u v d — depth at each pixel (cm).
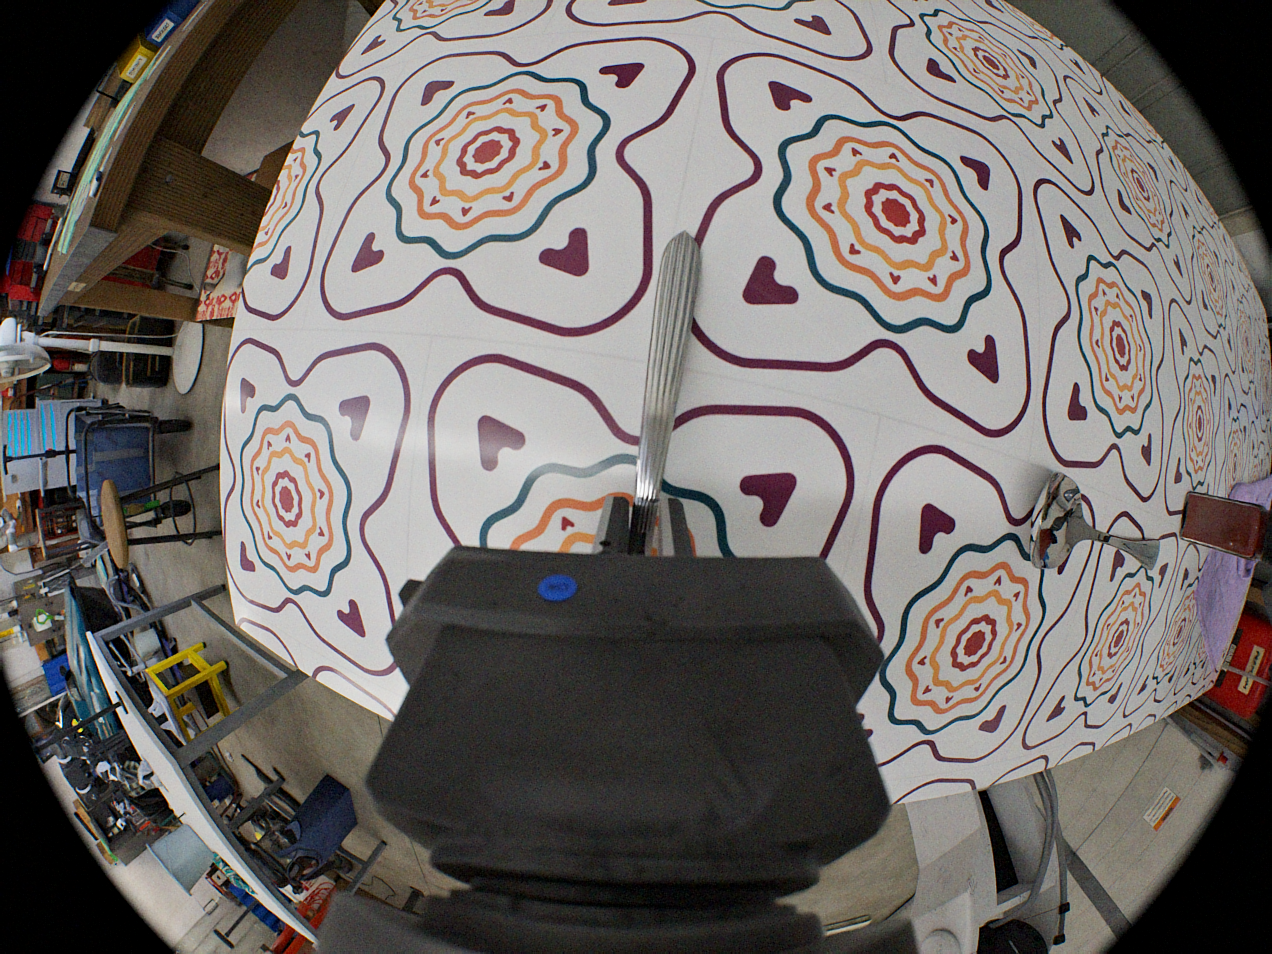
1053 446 14.7
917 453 15.6
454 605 7.3
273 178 50.8
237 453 18.8
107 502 55.7
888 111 13.5
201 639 126.7
